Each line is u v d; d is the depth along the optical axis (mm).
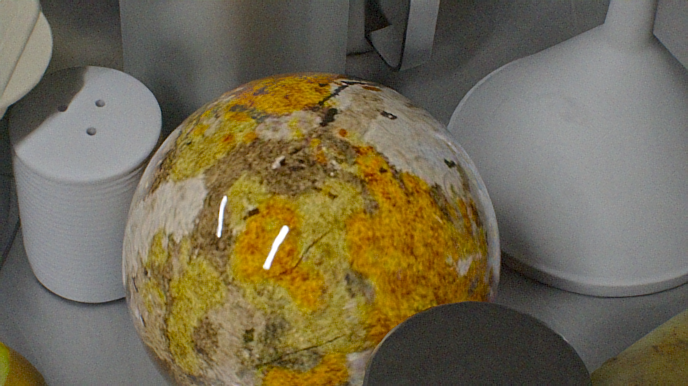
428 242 554
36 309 661
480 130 693
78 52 740
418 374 517
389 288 547
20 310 660
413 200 554
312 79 581
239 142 559
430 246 554
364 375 517
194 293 553
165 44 641
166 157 576
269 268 543
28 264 673
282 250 543
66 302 663
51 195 619
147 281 567
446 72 741
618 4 639
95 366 647
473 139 695
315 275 542
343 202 546
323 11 640
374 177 551
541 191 669
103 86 632
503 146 680
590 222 665
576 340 662
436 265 555
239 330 548
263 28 628
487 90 709
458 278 561
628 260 668
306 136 556
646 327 667
